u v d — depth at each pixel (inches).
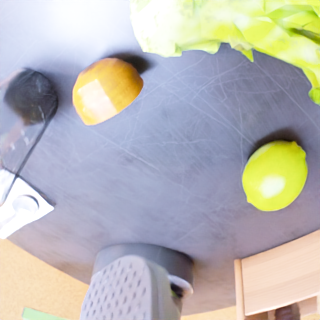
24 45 7.91
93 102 6.95
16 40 7.76
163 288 2.94
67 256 18.24
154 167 11.31
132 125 9.97
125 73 7.05
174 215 13.45
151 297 2.72
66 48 8.01
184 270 15.46
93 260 18.08
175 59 8.08
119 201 13.06
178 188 12.06
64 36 7.71
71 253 17.77
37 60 8.32
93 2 6.92
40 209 13.93
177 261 15.46
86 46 7.95
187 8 4.66
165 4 5.00
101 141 10.60
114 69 6.94
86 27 7.49
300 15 4.14
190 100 9.05
